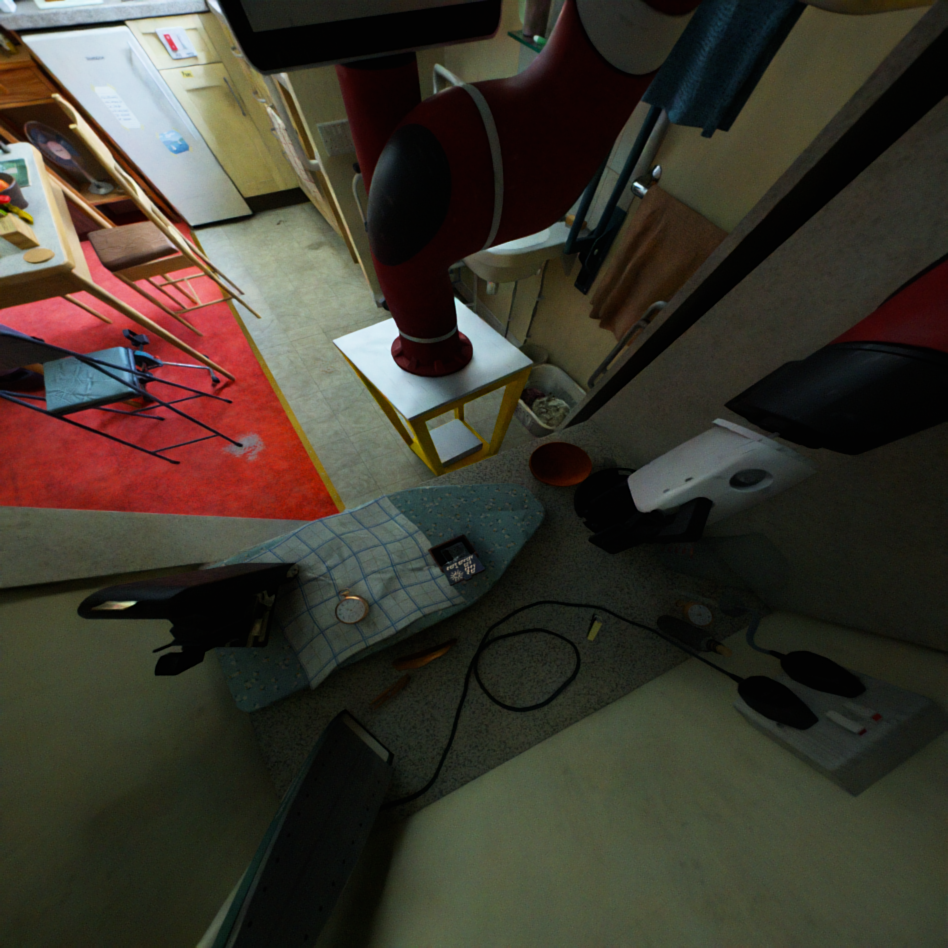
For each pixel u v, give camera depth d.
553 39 0.221
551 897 0.226
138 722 0.283
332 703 0.381
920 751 0.223
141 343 1.376
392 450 1.469
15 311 1.738
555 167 0.275
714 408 0.330
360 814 0.272
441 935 0.230
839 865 0.186
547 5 0.626
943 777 0.205
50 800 0.217
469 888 0.253
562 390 1.418
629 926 0.197
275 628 0.366
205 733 0.325
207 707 0.342
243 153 1.787
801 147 0.490
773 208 0.209
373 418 1.532
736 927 0.179
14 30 1.235
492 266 0.895
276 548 0.400
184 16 1.326
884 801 0.205
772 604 0.428
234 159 1.796
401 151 0.240
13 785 0.207
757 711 0.278
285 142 1.411
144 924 0.220
